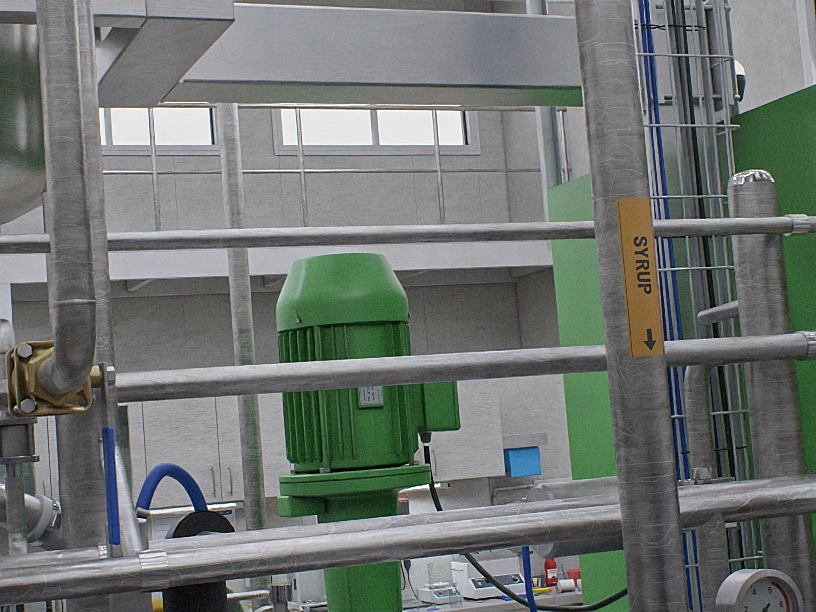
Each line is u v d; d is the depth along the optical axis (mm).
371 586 2372
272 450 8044
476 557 8410
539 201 13175
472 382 8535
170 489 7812
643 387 1017
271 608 1886
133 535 1232
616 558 2860
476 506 8811
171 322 12418
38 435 7588
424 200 13414
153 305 12376
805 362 2300
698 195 2106
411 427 2411
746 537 2059
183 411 7884
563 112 12702
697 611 2318
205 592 1514
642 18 2090
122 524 1240
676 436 2040
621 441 1022
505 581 8357
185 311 12473
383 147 13305
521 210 13506
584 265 2929
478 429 8517
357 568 2371
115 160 12389
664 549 1008
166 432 7837
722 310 1901
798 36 9725
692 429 1772
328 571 2399
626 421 1019
